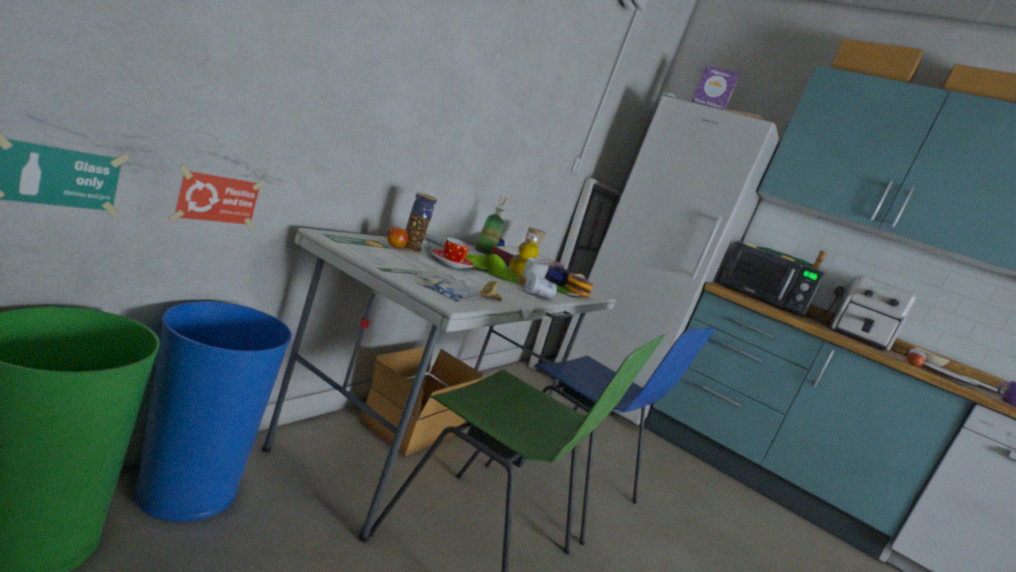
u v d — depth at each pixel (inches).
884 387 95.75
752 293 113.01
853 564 93.53
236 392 50.24
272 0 50.18
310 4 53.30
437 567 58.91
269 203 58.54
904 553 94.07
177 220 51.24
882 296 101.30
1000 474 87.63
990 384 105.32
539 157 101.63
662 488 95.16
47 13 38.10
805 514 103.84
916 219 101.48
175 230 51.47
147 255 50.30
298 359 63.74
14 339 43.18
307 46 54.81
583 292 81.51
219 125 50.84
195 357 47.77
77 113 41.74
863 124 105.58
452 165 81.46
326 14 55.09
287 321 67.38
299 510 59.73
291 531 56.53
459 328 52.04
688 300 109.63
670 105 111.20
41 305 45.00
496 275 73.14
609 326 118.19
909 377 93.94
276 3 50.59
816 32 120.40
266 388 53.33
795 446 102.87
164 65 45.19
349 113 62.30
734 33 128.97
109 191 45.60
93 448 41.20
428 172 77.65
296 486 63.16
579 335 121.80
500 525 69.54
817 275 106.98
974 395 88.38
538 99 93.34
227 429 51.38
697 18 133.24
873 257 115.05
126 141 45.17
